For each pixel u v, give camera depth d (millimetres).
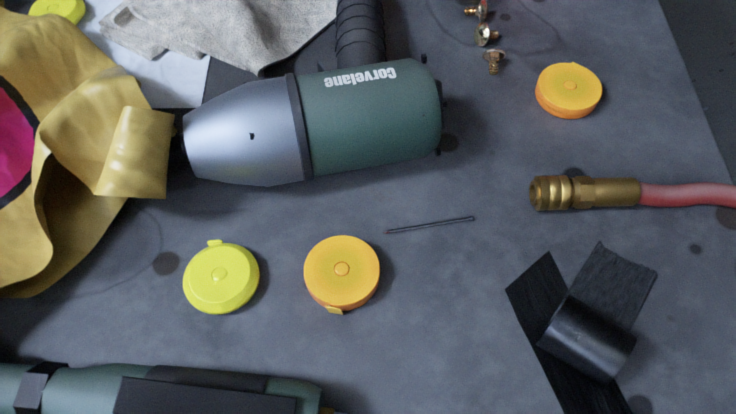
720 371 345
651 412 333
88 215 391
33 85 445
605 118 447
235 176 377
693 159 426
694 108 452
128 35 488
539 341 335
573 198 390
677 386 341
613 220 400
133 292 375
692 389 340
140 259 388
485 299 371
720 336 356
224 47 474
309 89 370
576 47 488
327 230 398
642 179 418
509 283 376
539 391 340
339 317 365
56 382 310
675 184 415
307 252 389
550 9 513
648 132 440
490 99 458
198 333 360
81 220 391
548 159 428
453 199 410
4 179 406
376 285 366
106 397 300
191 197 413
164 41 476
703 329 359
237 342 357
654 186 396
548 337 330
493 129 443
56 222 390
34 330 362
